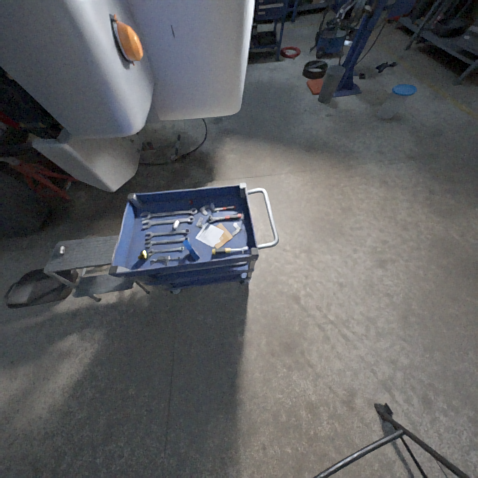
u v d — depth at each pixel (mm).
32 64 648
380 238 1743
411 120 2619
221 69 1113
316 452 1102
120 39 714
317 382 1233
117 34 707
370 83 3140
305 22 4496
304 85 3205
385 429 1149
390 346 1332
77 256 1163
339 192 2031
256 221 1855
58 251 1148
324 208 1925
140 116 877
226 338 1349
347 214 1883
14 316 1468
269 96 3068
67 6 570
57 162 989
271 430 1135
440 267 1607
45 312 1472
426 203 1934
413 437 949
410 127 2548
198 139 2541
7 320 1458
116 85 731
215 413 1168
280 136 2551
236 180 2148
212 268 1088
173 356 1306
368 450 962
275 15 3204
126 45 724
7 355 1355
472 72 3084
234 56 1072
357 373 1258
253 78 3368
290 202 1972
